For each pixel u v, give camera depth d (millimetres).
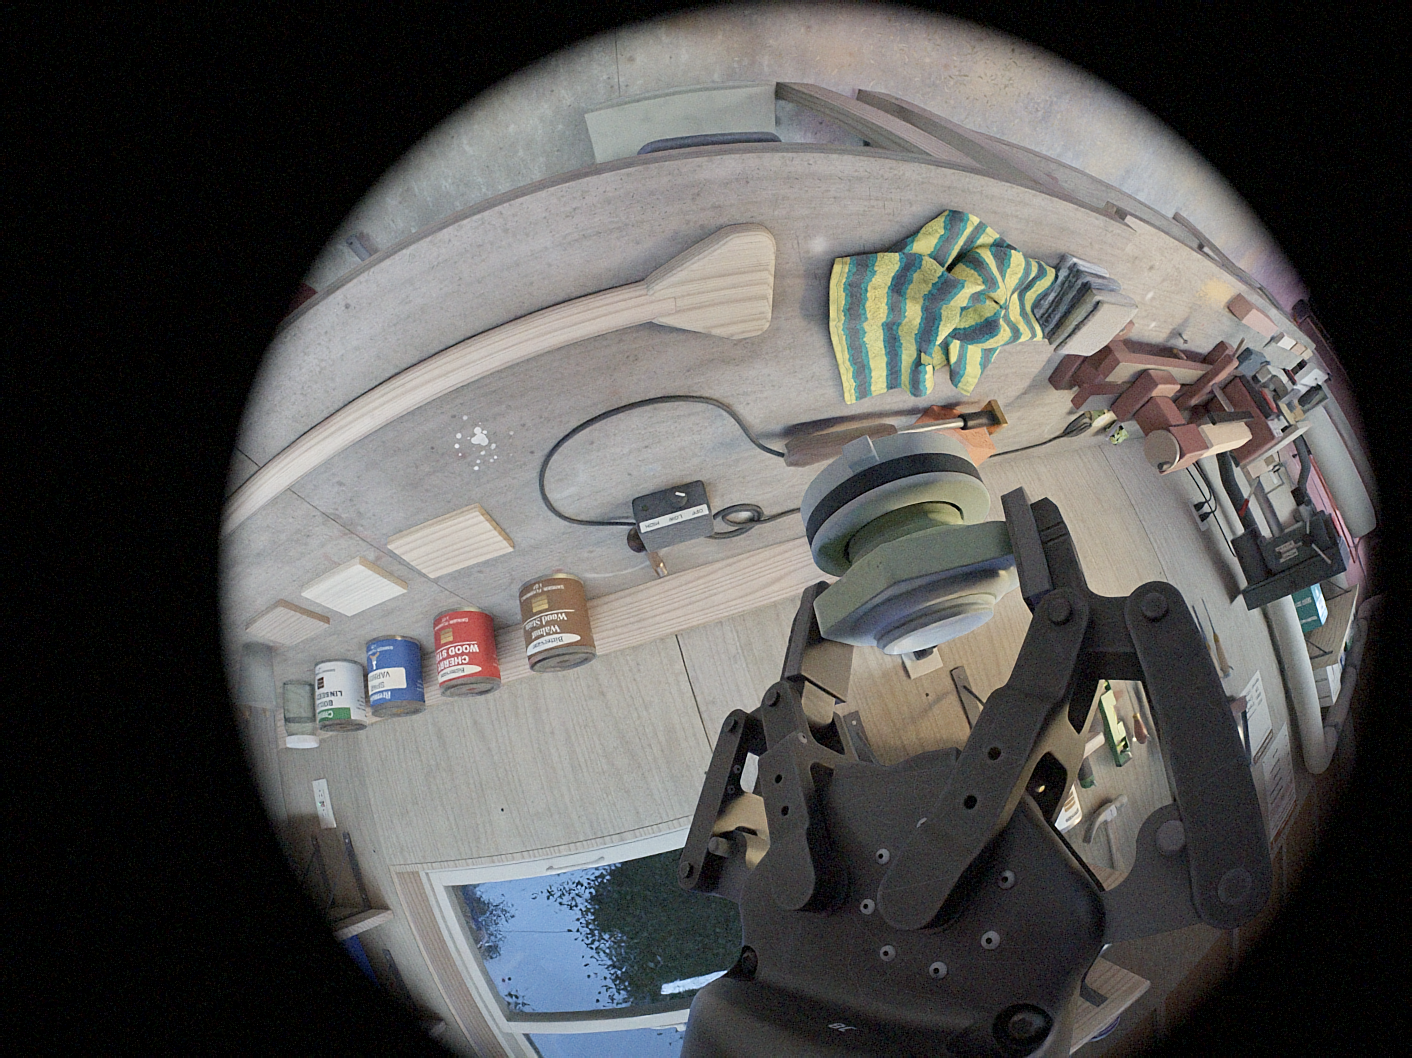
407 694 489
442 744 588
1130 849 663
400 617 469
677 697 686
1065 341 343
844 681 137
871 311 307
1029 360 460
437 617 512
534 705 645
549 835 575
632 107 451
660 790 632
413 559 363
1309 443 1195
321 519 243
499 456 322
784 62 470
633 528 533
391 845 491
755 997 53
